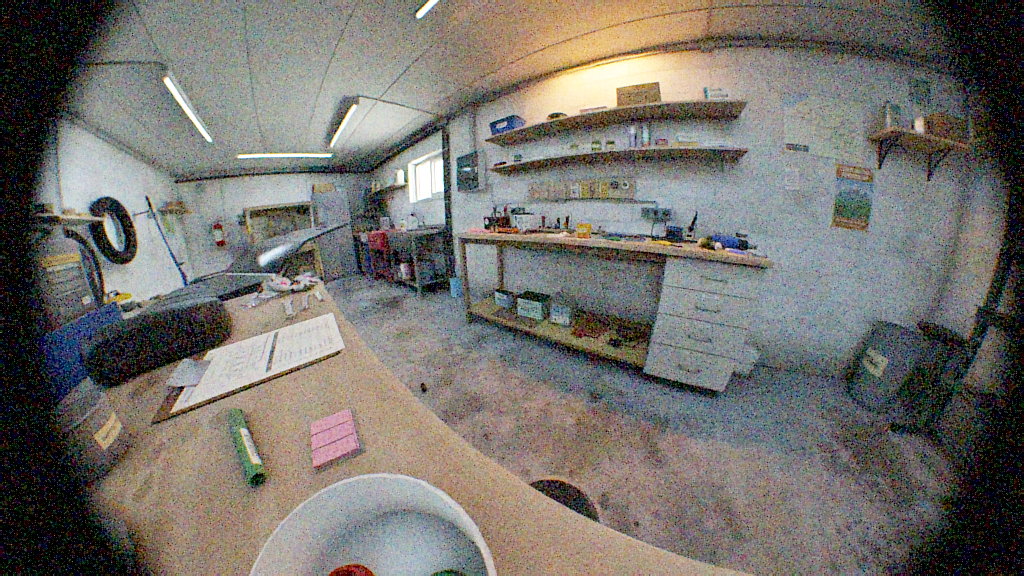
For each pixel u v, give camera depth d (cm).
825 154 64.9
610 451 82.1
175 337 15.4
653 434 86.9
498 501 12.2
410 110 206.2
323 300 49.7
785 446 56.1
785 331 102.6
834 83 45.4
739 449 65.4
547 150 181.3
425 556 7.6
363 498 9.0
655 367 116.0
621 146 146.2
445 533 9.3
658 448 78.9
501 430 97.4
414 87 161.8
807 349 92.4
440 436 17.8
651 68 114.2
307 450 13.0
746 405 87.7
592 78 140.3
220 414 11.9
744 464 57.7
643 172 142.7
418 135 284.7
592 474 72.4
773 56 64.0
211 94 60.6
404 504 10.2
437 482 13.3
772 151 87.1
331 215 341.9
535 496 12.6
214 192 177.1
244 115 104.6
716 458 65.6
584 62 138.6
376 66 118.9
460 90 180.5
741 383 104.7
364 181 414.4
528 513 11.3
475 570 7.3
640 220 153.4
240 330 30.1
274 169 256.6
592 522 10.3
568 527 10.2
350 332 35.6
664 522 47.5
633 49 113.8
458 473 14.3
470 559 7.9
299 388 20.1
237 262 112.1
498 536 9.7
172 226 115.7
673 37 91.8
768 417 75.0
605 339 150.6
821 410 62.5
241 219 207.1
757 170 96.7
